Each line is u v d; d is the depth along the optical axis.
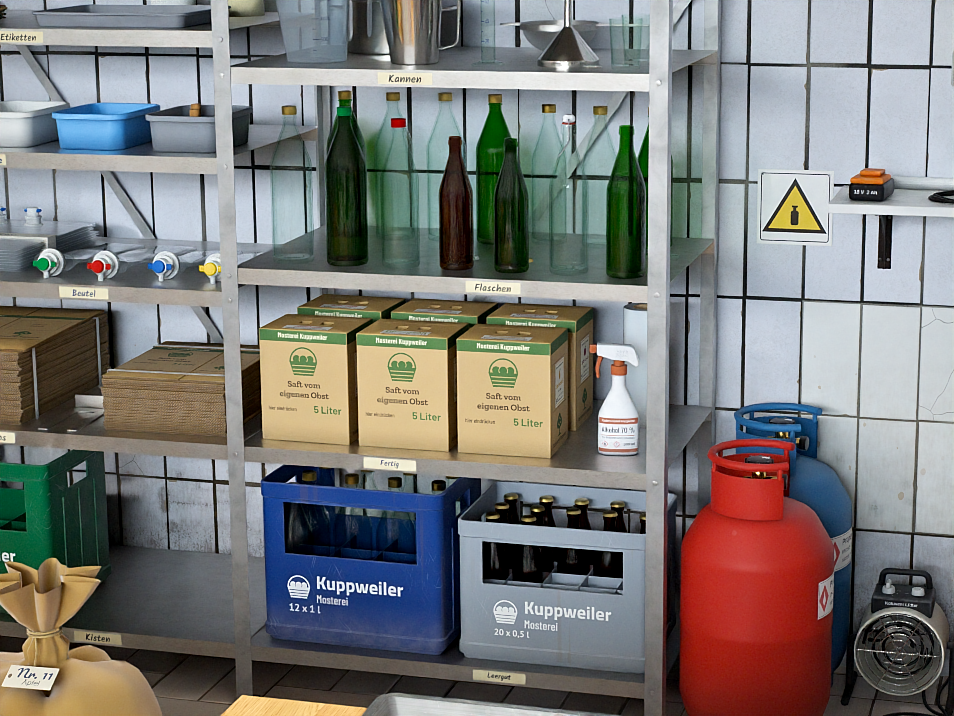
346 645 4.448
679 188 4.580
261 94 4.802
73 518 4.693
